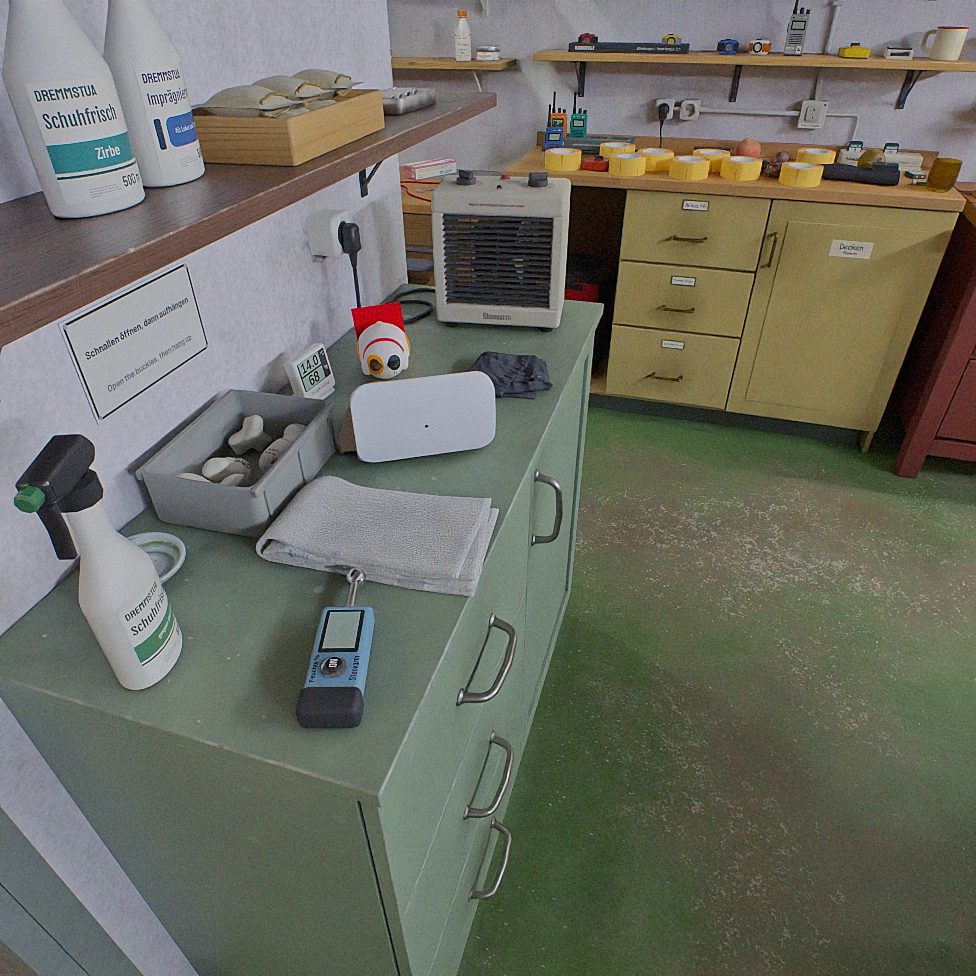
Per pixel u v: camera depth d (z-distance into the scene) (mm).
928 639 1805
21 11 486
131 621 587
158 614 618
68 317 702
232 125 701
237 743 585
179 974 1108
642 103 2472
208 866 807
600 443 2595
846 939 1237
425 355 1196
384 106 986
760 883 1319
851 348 2306
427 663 653
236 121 698
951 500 2289
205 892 871
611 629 1849
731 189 2127
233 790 653
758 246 2213
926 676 1709
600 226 2755
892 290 2166
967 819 1413
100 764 720
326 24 1048
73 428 732
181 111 631
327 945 846
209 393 938
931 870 1332
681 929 1256
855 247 2127
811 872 1334
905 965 1201
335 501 821
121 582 574
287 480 827
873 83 2237
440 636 680
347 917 765
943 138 2265
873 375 2336
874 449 2544
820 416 2478
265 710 612
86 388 738
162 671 636
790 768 1514
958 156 2280
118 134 557
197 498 784
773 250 2173
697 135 2478
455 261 1205
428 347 1222
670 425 2695
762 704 1650
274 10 925
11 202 609
